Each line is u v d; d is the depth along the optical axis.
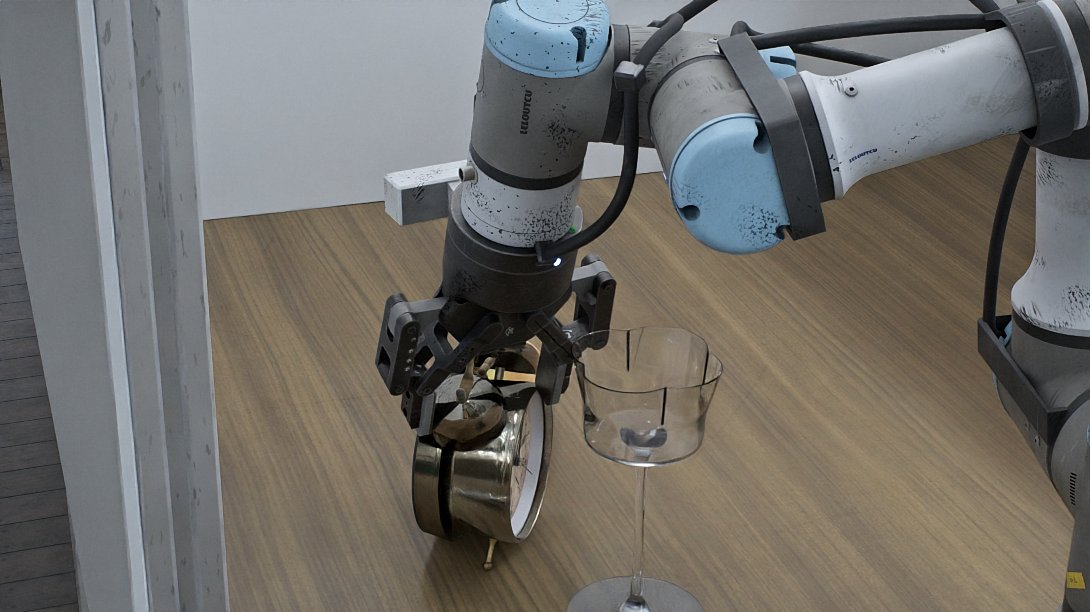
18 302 3.656
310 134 1.674
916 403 1.371
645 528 1.206
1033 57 0.837
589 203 1.726
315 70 1.651
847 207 1.726
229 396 1.366
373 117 1.687
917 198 1.750
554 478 1.263
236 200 1.677
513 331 1.080
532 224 0.993
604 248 1.629
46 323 1.210
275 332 1.465
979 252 1.633
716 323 1.492
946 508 1.234
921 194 1.759
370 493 1.242
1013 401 1.055
